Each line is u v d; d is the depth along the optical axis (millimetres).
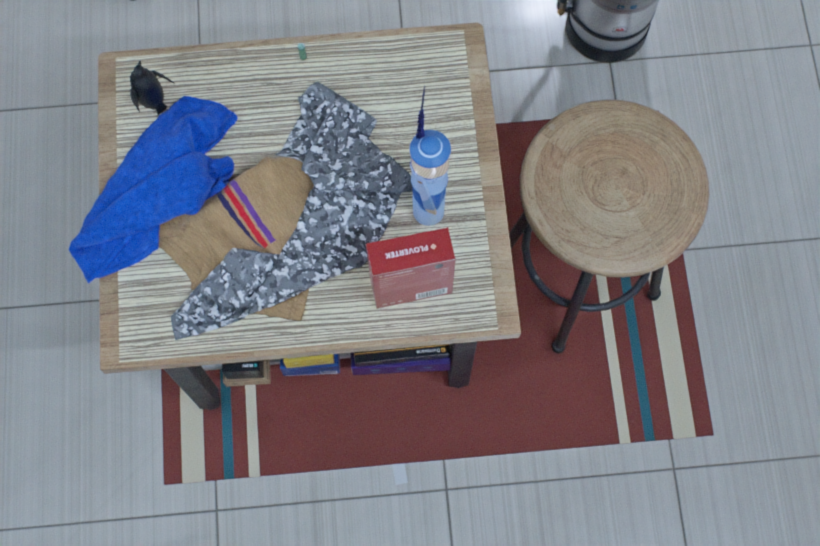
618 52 2536
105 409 2353
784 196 2495
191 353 1765
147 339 1771
